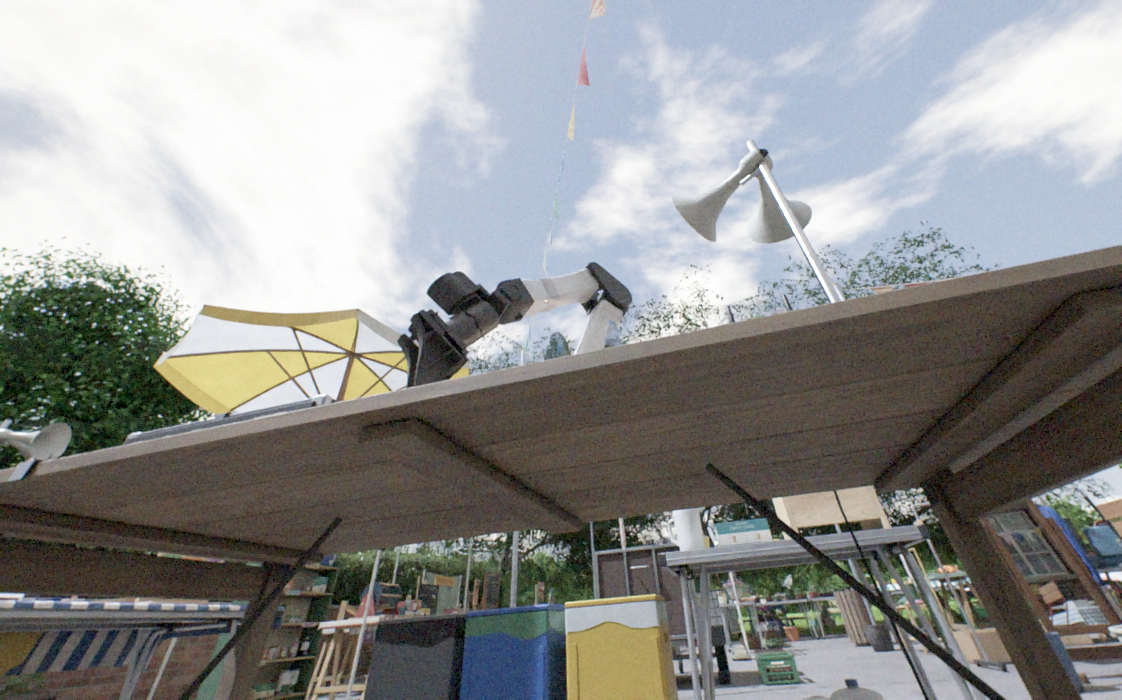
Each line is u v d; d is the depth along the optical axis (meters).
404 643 1.707
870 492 1.515
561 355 0.602
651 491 0.800
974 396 0.504
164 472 0.552
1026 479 0.564
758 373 0.437
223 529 0.817
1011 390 0.464
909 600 1.341
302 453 0.531
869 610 5.693
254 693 4.402
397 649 1.701
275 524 0.812
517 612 1.666
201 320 2.440
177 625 2.057
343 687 3.918
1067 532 3.647
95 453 0.529
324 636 6.571
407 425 0.462
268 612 0.998
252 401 3.381
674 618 3.942
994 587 0.678
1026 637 0.638
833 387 0.477
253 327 2.703
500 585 12.740
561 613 1.748
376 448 0.477
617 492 0.790
